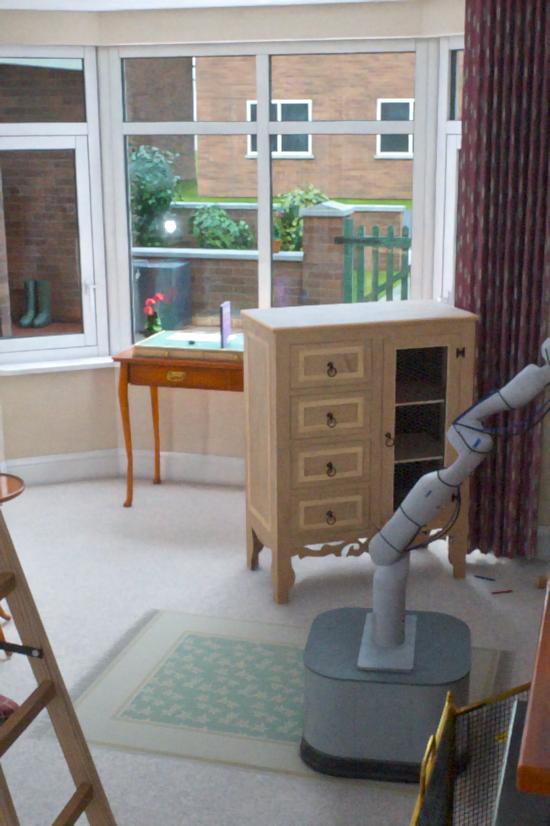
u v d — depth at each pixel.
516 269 4.331
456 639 3.282
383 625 3.205
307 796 3.056
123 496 5.497
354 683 3.058
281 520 4.187
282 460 4.131
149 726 3.402
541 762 1.131
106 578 4.517
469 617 4.143
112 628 4.073
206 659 3.821
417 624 3.381
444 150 5.045
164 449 5.725
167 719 3.441
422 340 4.191
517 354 4.445
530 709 1.234
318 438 4.155
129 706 3.519
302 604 4.263
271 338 4.054
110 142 5.525
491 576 4.512
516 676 3.704
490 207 4.296
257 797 3.053
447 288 5.168
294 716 3.454
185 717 3.452
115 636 4.009
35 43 5.217
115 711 3.489
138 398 5.697
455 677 3.060
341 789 3.087
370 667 3.100
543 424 4.555
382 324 4.118
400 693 3.045
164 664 3.788
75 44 5.306
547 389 4.517
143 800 3.042
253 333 4.249
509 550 4.593
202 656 3.843
